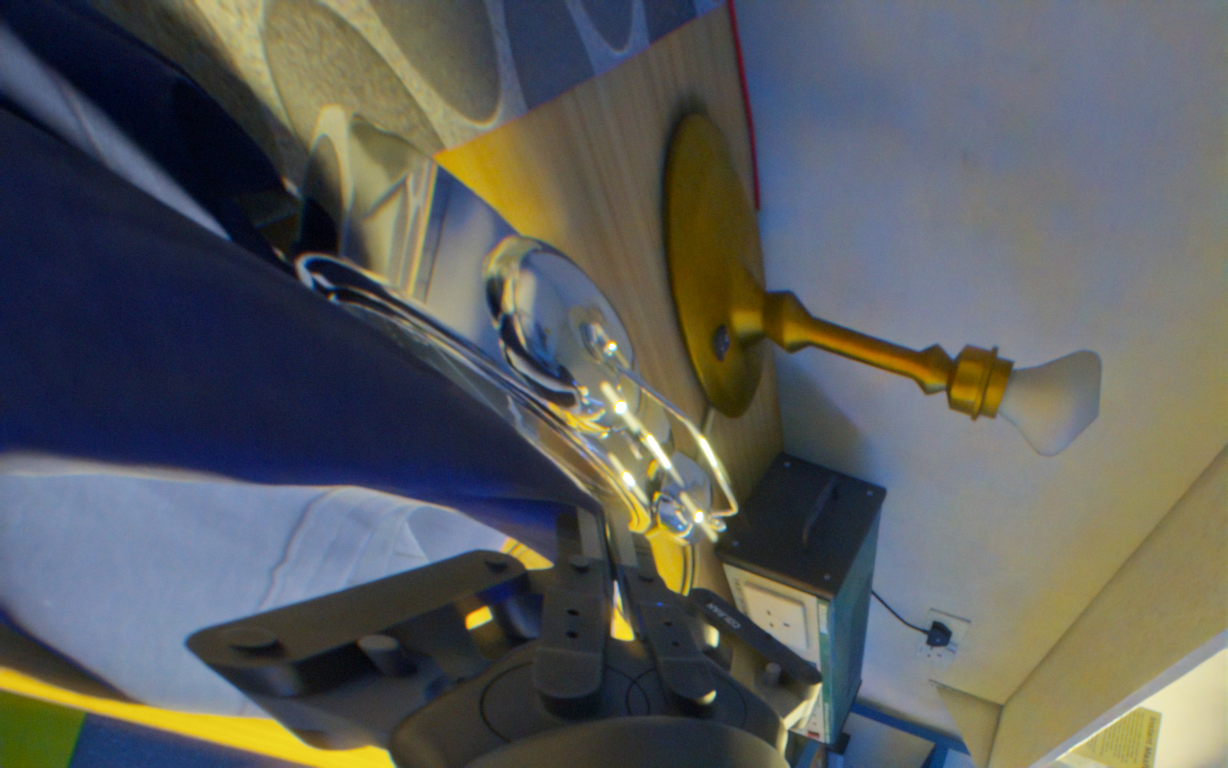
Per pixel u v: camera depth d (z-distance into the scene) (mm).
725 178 311
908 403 463
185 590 159
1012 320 384
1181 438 413
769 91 340
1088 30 281
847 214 371
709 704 102
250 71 155
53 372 116
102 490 141
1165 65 282
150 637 156
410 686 86
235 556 165
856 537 471
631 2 249
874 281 396
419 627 89
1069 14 280
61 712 626
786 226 391
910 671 888
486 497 144
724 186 312
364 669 83
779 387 499
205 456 122
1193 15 270
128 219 114
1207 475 415
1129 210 323
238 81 154
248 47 154
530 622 115
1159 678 364
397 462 126
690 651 109
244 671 71
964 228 353
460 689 83
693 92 294
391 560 197
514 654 93
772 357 455
